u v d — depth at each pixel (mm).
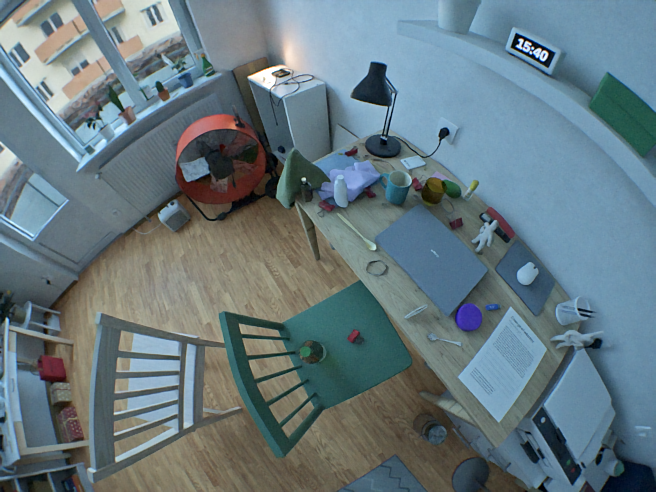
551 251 582
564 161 406
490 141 597
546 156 450
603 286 420
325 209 784
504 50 317
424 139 854
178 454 994
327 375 813
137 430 416
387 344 845
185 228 1756
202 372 895
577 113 225
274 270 1520
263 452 1020
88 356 1291
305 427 543
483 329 563
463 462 874
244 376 472
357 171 813
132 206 1607
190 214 1819
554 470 357
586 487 306
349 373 810
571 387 430
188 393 791
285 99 1067
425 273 632
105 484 792
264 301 1431
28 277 1132
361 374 804
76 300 1543
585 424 356
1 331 651
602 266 408
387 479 900
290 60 1258
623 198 283
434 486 842
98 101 907
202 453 1008
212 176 1455
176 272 1577
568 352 518
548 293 572
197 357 878
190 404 769
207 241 1673
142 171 1437
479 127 601
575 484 334
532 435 446
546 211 539
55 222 1204
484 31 365
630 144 170
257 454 1015
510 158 567
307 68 1181
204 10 881
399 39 601
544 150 446
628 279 327
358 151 905
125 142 1243
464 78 526
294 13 875
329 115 1357
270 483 929
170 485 880
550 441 380
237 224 1715
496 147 590
